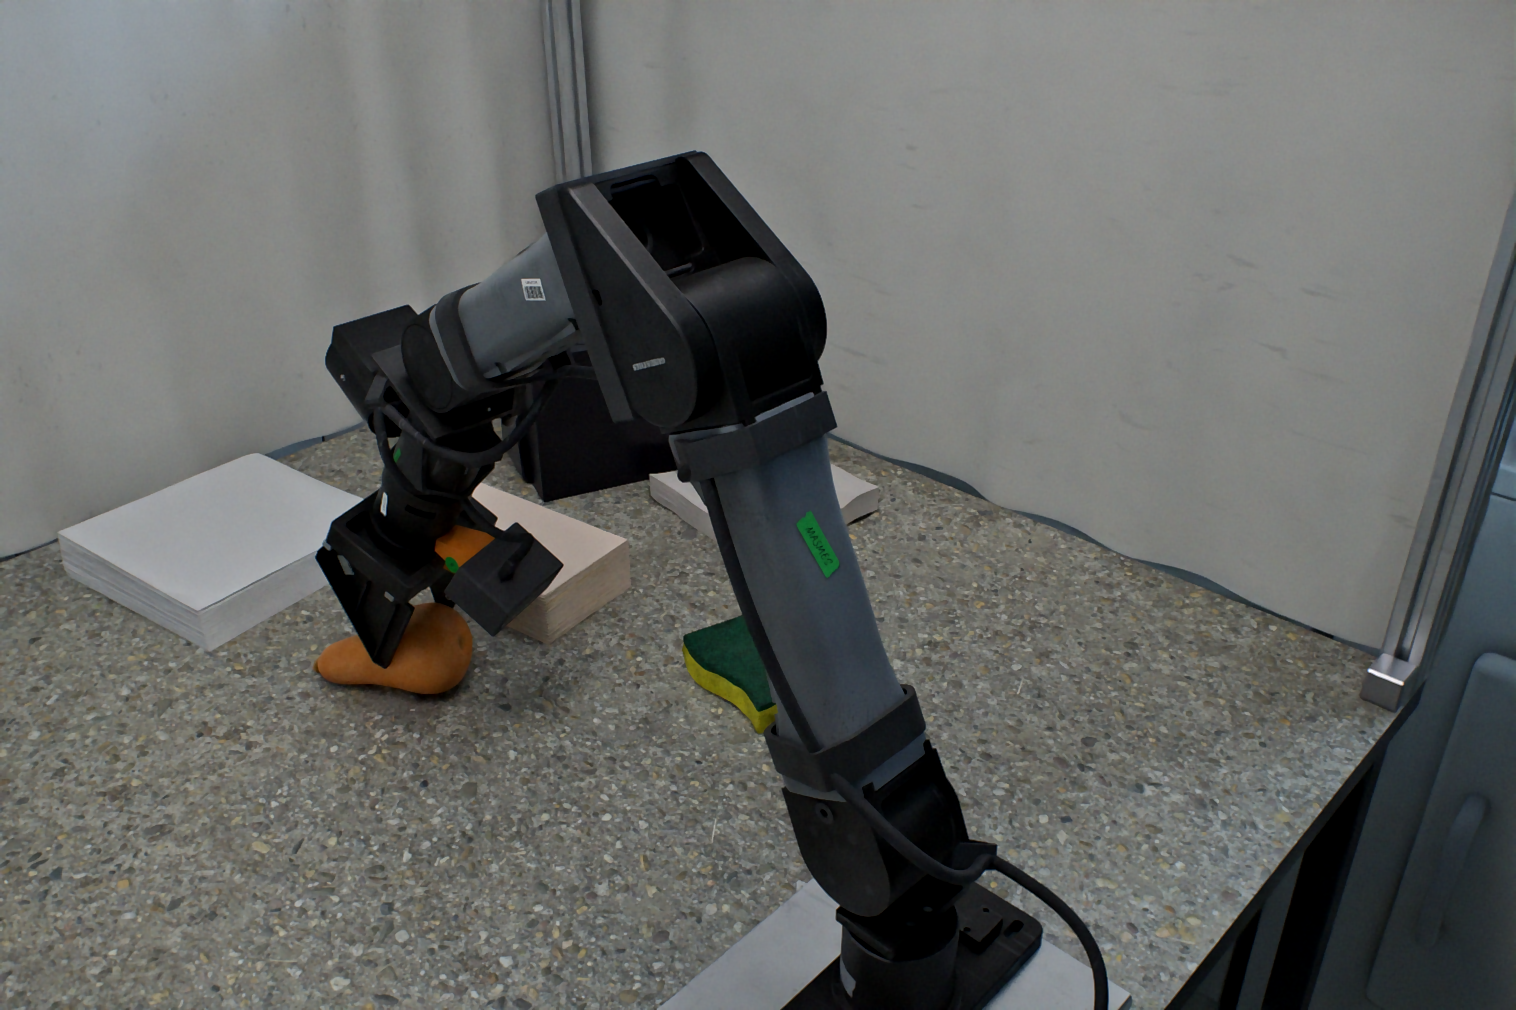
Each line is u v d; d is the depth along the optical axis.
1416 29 0.826
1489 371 0.843
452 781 0.885
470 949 0.759
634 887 0.800
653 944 0.761
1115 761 0.897
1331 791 0.869
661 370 0.576
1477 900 1.196
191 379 1.216
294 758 0.907
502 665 0.999
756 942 0.740
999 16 1.034
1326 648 1.009
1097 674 0.983
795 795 0.650
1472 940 1.215
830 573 0.611
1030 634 1.029
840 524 0.618
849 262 1.234
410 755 0.909
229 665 1.002
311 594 1.087
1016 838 0.834
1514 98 0.805
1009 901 0.787
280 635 1.036
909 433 1.268
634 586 1.093
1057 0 0.985
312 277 1.271
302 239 1.250
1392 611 0.945
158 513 1.130
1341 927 1.353
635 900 0.791
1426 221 0.865
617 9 1.330
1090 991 0.708
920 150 1.133
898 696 0.635
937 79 1.096
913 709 0.634
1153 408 1.058
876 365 1.257
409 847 0.831
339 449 1.318
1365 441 0.948
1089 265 1.060
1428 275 0.877
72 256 1.102
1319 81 0.883
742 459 0.581
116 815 0.859
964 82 1.081
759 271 0.598
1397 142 0.858
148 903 0.792
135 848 0.832
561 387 1.172
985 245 1.126
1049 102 1.021
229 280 1.219
